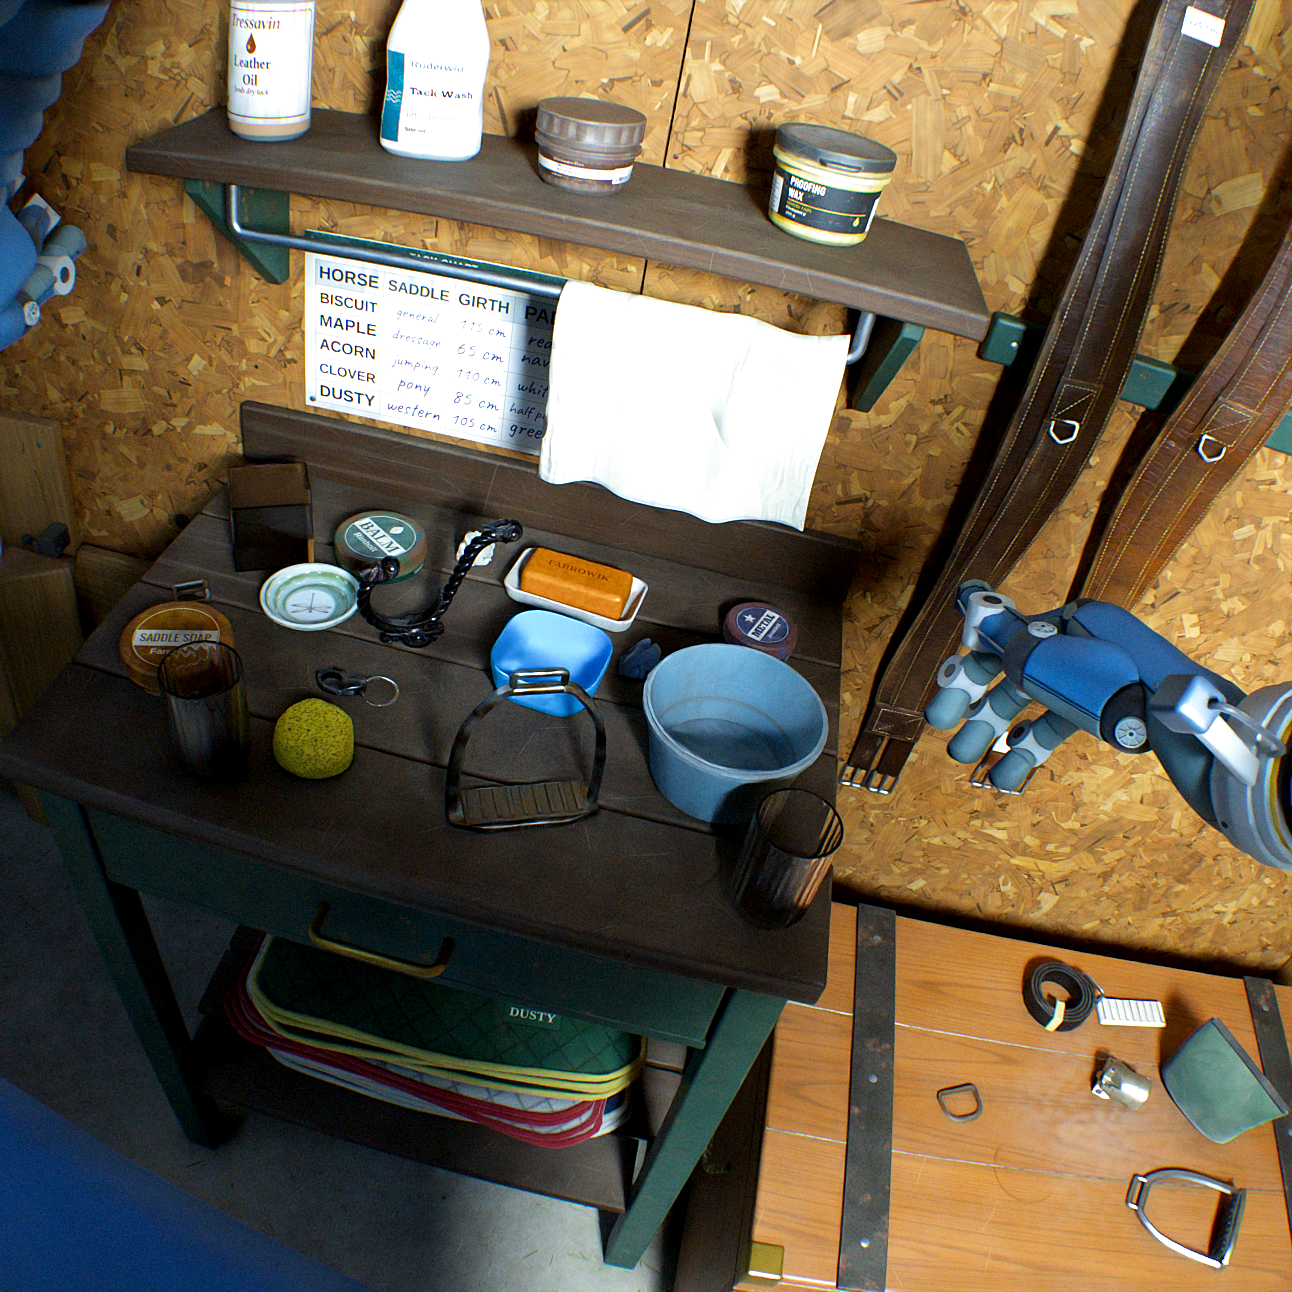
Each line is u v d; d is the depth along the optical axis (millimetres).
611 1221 1344
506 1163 1184
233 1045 1231
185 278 1014
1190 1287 888
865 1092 1042
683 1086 953
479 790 810
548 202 737
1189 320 869
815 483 1047
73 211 980
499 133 878
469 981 855
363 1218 1281
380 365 1039
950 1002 1153
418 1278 1230
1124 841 1289
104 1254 125
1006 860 1345
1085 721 514
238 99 748
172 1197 135
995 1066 1092
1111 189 739
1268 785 405
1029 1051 1112
